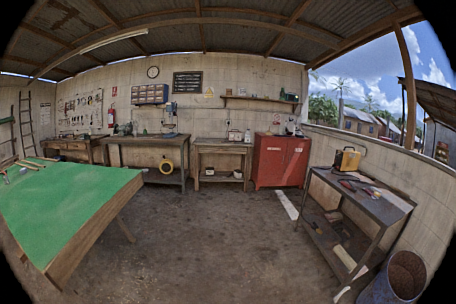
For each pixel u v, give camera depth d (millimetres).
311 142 2592
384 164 1024
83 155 2921
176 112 2716
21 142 1326
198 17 1459
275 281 1009
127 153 2973
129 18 1320
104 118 2762
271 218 1955
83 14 816
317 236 1250
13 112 887
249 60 2655
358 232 1150
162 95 2519
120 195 894
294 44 2149
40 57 982
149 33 1875
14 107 890
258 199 2452
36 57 878
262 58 2649
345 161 1310
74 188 770
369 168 1251
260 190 2759
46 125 2272
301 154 2616
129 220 1673
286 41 2112
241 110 2882
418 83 1136
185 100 2793
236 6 1370
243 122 2936
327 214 1536
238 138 2704
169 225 1725
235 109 2873
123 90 2658
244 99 2835
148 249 1292
